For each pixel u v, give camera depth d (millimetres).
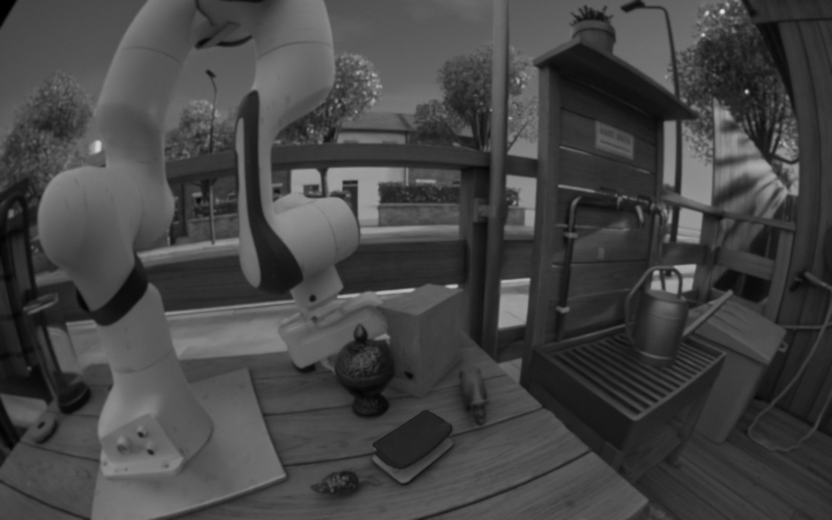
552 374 771
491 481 320
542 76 659
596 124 760
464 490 306
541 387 833
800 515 415
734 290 2108
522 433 407
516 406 471
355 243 404
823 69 474
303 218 329
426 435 344
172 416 241
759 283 2693
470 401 427
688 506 690
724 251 1420
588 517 257
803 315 930
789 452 727
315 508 253
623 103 785
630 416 534
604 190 836
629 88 684
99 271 147
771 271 1133
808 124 708
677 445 848
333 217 361
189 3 132
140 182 200
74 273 118
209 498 207
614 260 936
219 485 230
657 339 747
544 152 711
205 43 219
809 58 522
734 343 876
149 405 212
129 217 181
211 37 210
